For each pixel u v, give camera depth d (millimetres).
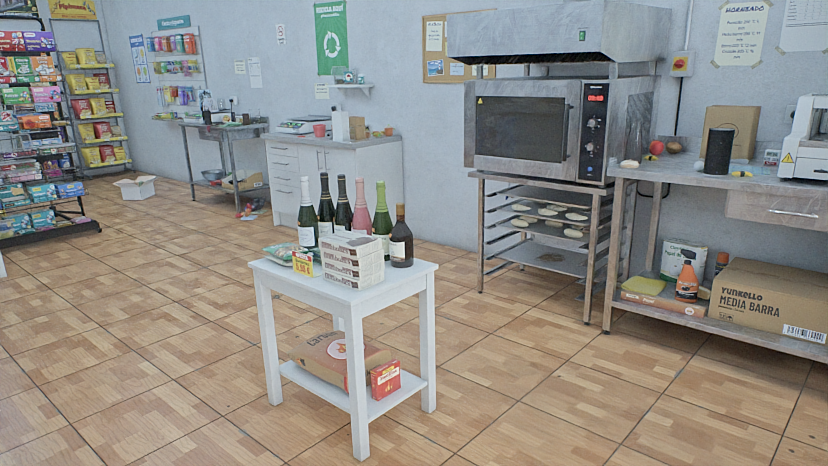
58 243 4859
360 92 4730
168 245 4716
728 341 2877
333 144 4293
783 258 2927
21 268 4259
